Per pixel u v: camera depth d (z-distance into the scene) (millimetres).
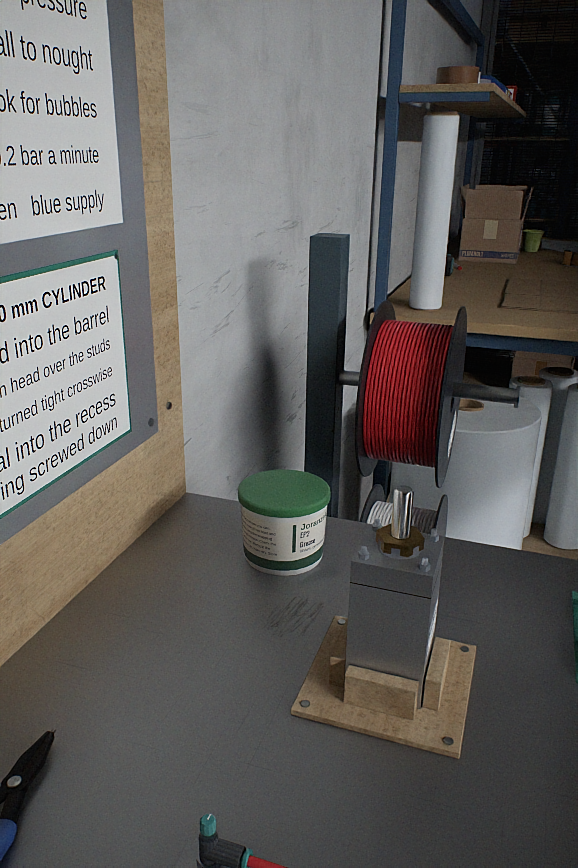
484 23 3540
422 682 604
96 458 760
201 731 597
